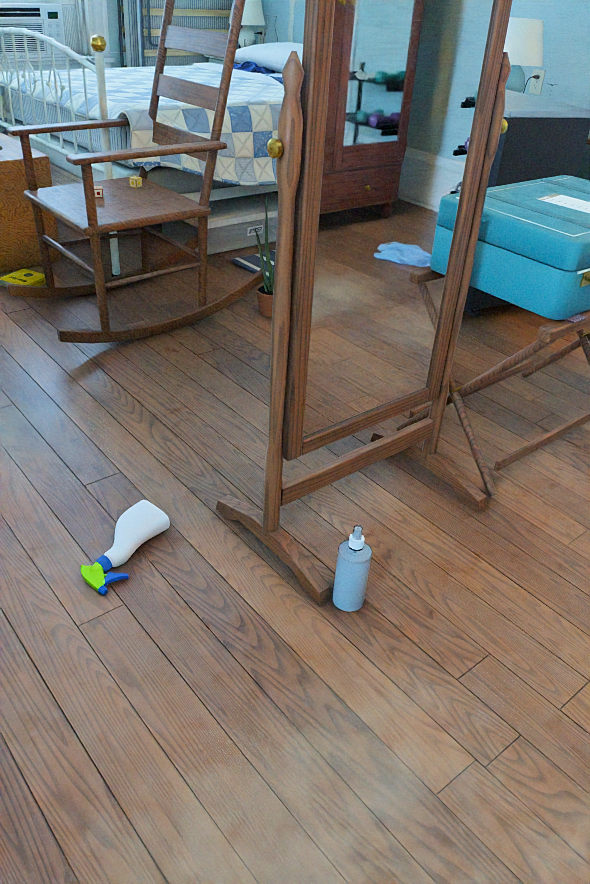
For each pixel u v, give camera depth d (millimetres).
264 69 3983
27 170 2411
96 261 2214
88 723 1215
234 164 2961
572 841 1086
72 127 2420
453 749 1214
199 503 1737
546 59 3303
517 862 1055
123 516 1600
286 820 1094
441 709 1282
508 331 2711
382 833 1085
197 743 1197
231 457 1908
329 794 1134
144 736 1202
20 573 1504
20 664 1309
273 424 1398
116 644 1363
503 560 1627
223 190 3037
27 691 1261
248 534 1653
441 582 1556
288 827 1085
